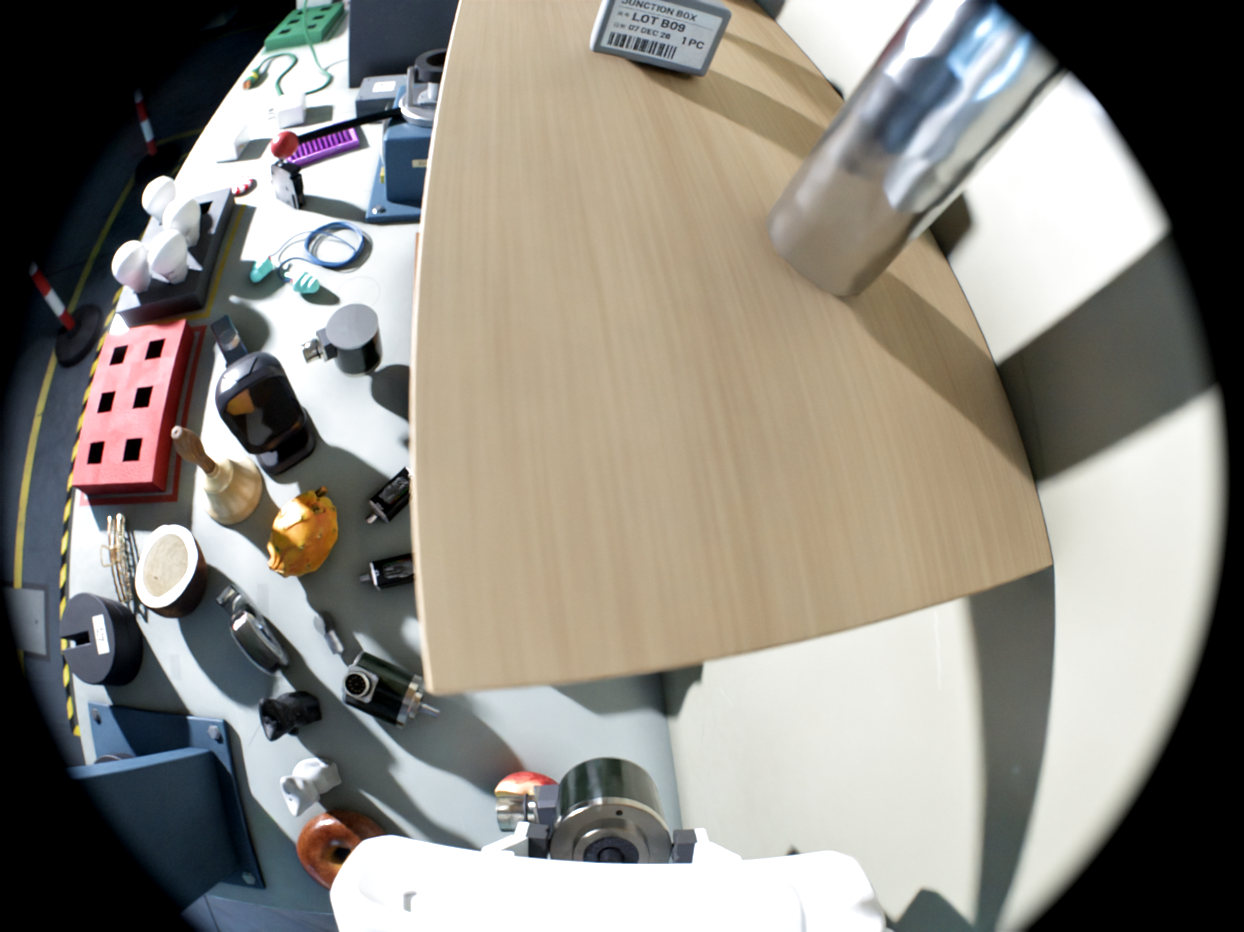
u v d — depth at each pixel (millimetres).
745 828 394
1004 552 153
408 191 674
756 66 226
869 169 118
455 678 104
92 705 374
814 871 167
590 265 146
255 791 425
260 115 714
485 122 159
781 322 156
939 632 222
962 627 208
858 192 126
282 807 428
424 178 658
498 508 118
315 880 384
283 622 499
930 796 211
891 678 252
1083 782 125
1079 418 147
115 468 451
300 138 531
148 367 498
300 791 364
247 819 409
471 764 503
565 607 115
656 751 552
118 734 377
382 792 468
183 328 527
